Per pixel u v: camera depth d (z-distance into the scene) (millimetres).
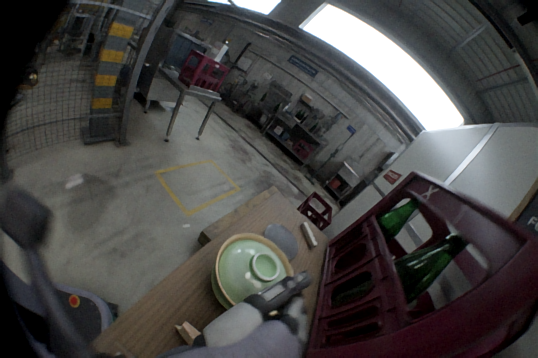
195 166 1425
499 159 303
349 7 2186
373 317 168
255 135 3379
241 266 169
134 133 1032
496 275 63
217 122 2518
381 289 193
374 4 1922
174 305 139
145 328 95
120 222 611
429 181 258
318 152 3977
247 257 182
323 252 457
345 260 397
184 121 1802
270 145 3568
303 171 3835
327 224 1430
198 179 1346
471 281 209
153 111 1429
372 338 143
